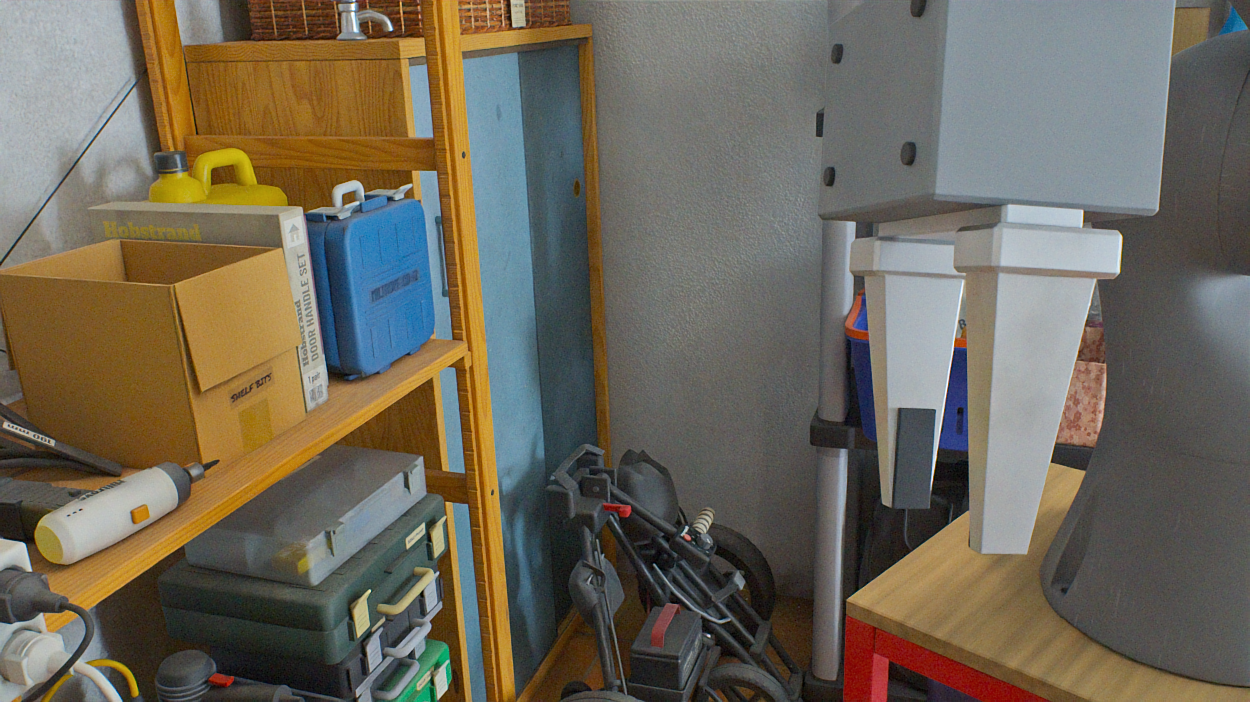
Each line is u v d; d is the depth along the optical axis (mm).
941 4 258
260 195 1487
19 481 1012
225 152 1488
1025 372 269
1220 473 744
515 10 1871
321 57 1568
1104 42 265
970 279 276
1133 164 268
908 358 334
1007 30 260
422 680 1632
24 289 1107
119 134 1555
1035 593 879
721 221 2295
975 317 274
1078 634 822
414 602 1607
